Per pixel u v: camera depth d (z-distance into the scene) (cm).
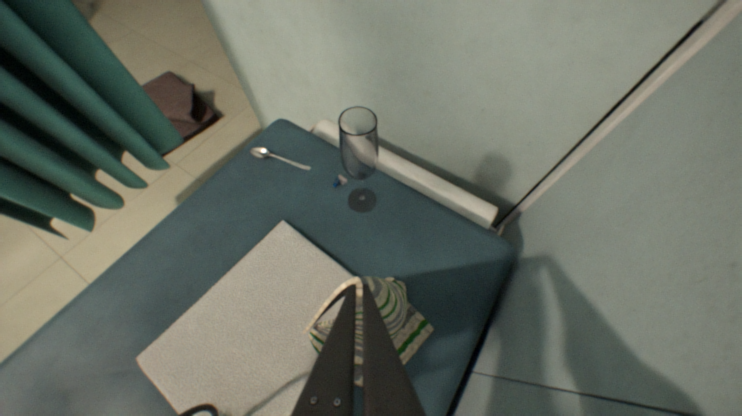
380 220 53.7
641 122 38.0
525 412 27.1
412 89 64.7
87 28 72.2
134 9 207.7
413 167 67.4
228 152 148.1
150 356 41.3
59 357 42.0
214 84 172.1
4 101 67.0
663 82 38.4
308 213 54.0
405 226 53.2
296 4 60.9
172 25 199.4
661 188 26.5
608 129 47.0
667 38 38.3
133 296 46.3
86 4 209.4
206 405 30.7
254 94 97.6
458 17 48.2
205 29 198.1
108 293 46.4
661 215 24.5
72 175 80.9
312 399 10.6
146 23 199.9
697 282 18.1
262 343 42.6
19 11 64.3
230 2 69.2
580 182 46.8
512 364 34.6
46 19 67.1
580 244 35.2
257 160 59.6
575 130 54.6
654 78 39.7
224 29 78.0
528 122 57.8
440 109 65.6
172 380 40.0
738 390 13.3
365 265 49.5
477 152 71.0
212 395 39.4
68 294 113.1
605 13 39.1
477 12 46.2
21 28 60.5
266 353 42.0
